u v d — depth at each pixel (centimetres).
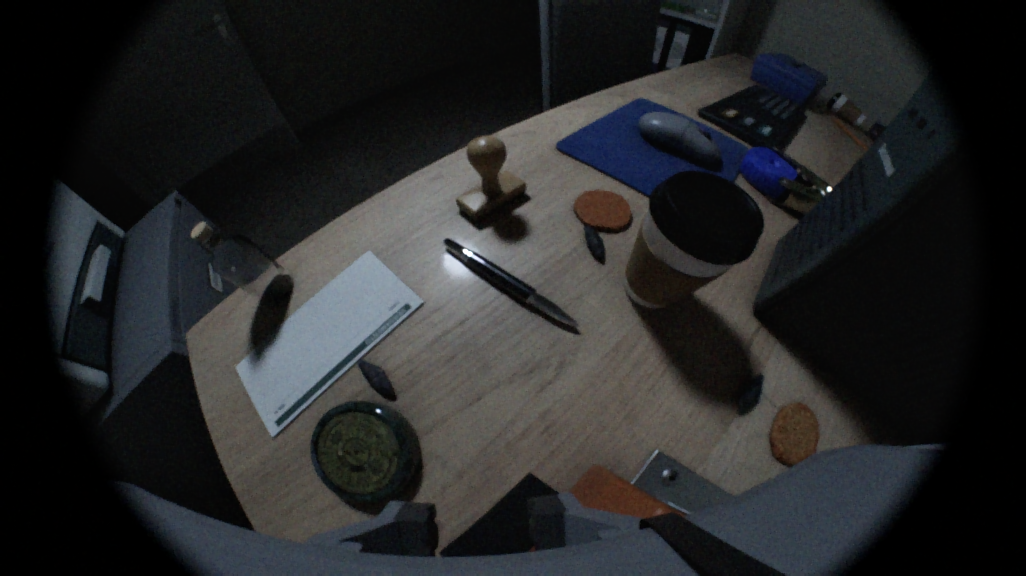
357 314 21.5
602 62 62.4
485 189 25.4
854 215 11.3
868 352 12.9
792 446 14.1
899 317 10.1
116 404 16.4
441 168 30.8
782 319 18.4
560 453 16.2
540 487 12.5
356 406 16.1
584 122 35.9
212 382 17.6
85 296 17.5
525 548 10.6
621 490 10.2
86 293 17.8
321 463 14.0
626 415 17.3
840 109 46.0
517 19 208.5
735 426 16.1
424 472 15.4
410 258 24.4
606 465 15.6
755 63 49.4
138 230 33.6
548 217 26.6
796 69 43.1
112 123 62.5
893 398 11.9
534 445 16.5
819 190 23.7
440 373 19.2
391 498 14.3
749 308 21.1
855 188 12.5
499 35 212.6
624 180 28.8
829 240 13.2
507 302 22.1
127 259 29.6
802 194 24.5
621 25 55.6
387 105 188.7
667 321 20.9
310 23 117.4
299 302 22.1
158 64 64.9
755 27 75.1
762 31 74.3
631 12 53.1
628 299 22.0
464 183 29.3
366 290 22.6
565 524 6.3
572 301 22.0
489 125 164.0
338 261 24.4
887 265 9.8
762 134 33.3
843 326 14.0
